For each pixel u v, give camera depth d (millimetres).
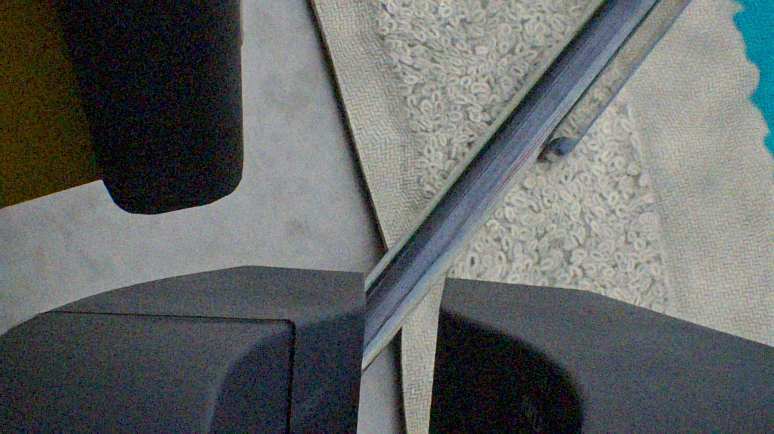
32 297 260
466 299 160
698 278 263
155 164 120
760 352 143
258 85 270
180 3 95
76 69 105
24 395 117
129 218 264
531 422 137
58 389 118
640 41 271
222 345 130
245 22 272
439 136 266
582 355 135
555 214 264
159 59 102
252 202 265
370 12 270
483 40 270
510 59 269
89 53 100
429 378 257
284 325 139
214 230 264
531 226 263
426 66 268
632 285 262
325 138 269
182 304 145
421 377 257
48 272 261
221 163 124
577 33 263
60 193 264
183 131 115
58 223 263
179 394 119
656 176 266
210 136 117
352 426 155
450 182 257
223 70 107
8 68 104
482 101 267
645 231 264
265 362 136
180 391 119
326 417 149
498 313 153
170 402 117
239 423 131
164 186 125
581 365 132
